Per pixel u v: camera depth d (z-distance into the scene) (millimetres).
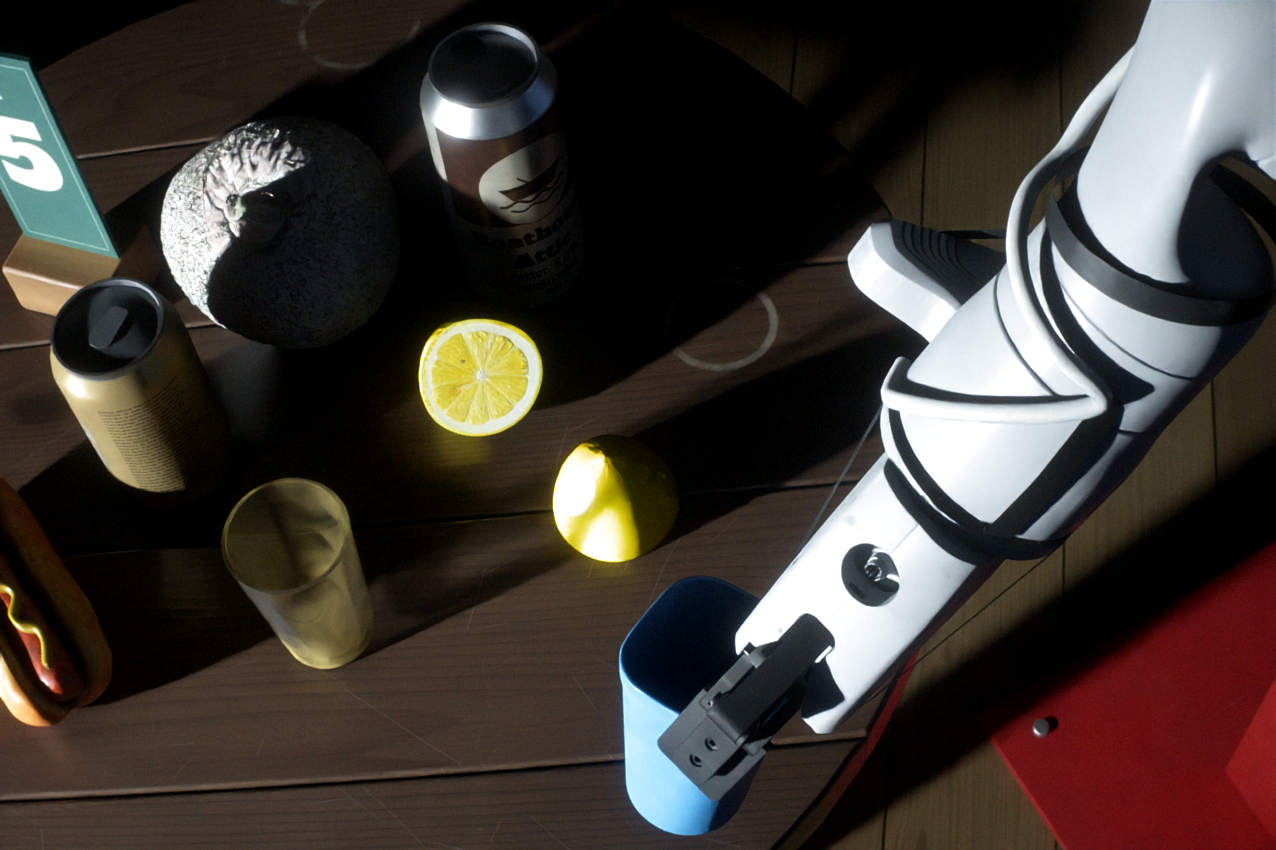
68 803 829
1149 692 1914
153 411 830
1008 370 535
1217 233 503
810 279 952
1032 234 540
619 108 1026
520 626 860
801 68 2441
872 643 586
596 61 1047
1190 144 458
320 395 939
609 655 848
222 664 861
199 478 886
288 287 881
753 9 2507
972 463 551
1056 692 1924
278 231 877
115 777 834
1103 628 1973
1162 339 504
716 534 877
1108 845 1828
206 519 905
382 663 855
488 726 834
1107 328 508
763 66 2448
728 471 895
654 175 998
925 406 550
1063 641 1969
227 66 1071
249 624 872
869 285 599
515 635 858
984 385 541
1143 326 503
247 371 951
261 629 870
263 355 956
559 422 918
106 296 833
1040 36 2442
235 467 920
